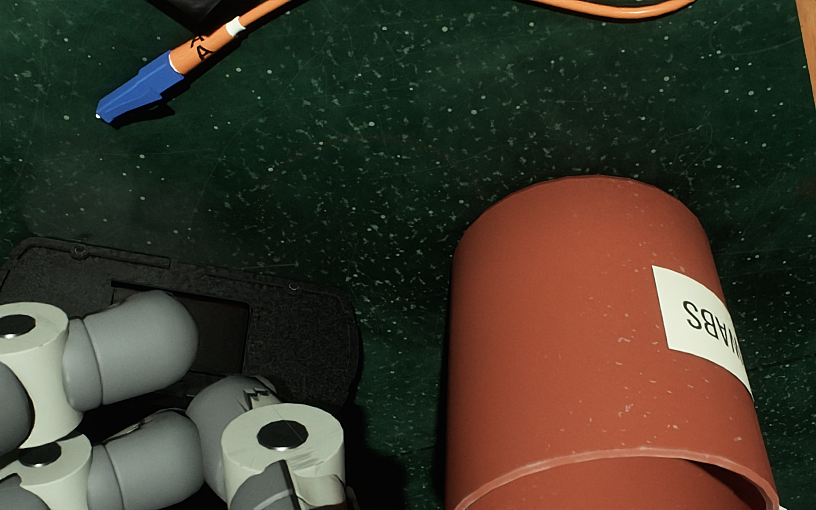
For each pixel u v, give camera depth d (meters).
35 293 0.256
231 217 0.264
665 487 0.276
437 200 0.262
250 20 0.210
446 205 0.264
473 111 0.238
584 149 0.250
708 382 0.222
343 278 0.286
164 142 0.241
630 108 0.240
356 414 0.345
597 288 0.231
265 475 0.194
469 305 0.251
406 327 0.306
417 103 0.236
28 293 0.255
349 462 0.372
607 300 0.229
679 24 0.220
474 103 0.236
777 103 0.240
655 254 0.242
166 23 0.213
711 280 0.253
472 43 0.222
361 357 0.318
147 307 0.195
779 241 0.281
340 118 0.238
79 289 0.261
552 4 0.212
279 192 0.257
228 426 0.208
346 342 0.280
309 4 0.212
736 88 0.236
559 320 0.228
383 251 0.278
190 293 0.274
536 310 0.232
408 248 0.277
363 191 0.258
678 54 0.227
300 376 0.268
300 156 0.247
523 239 0.248
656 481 0.279
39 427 0.185
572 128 0.244
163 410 0.223
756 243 0.281
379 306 0.297
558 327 0.226
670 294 0.234
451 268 0.279
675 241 0.249
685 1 0.213
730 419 0.219
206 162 0.247
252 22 0.211
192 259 0.277
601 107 0.239
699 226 0.267
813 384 0.342
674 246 0.247
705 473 0.268
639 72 0.231
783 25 0.221
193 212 0.262
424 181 0.257
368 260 0.280
